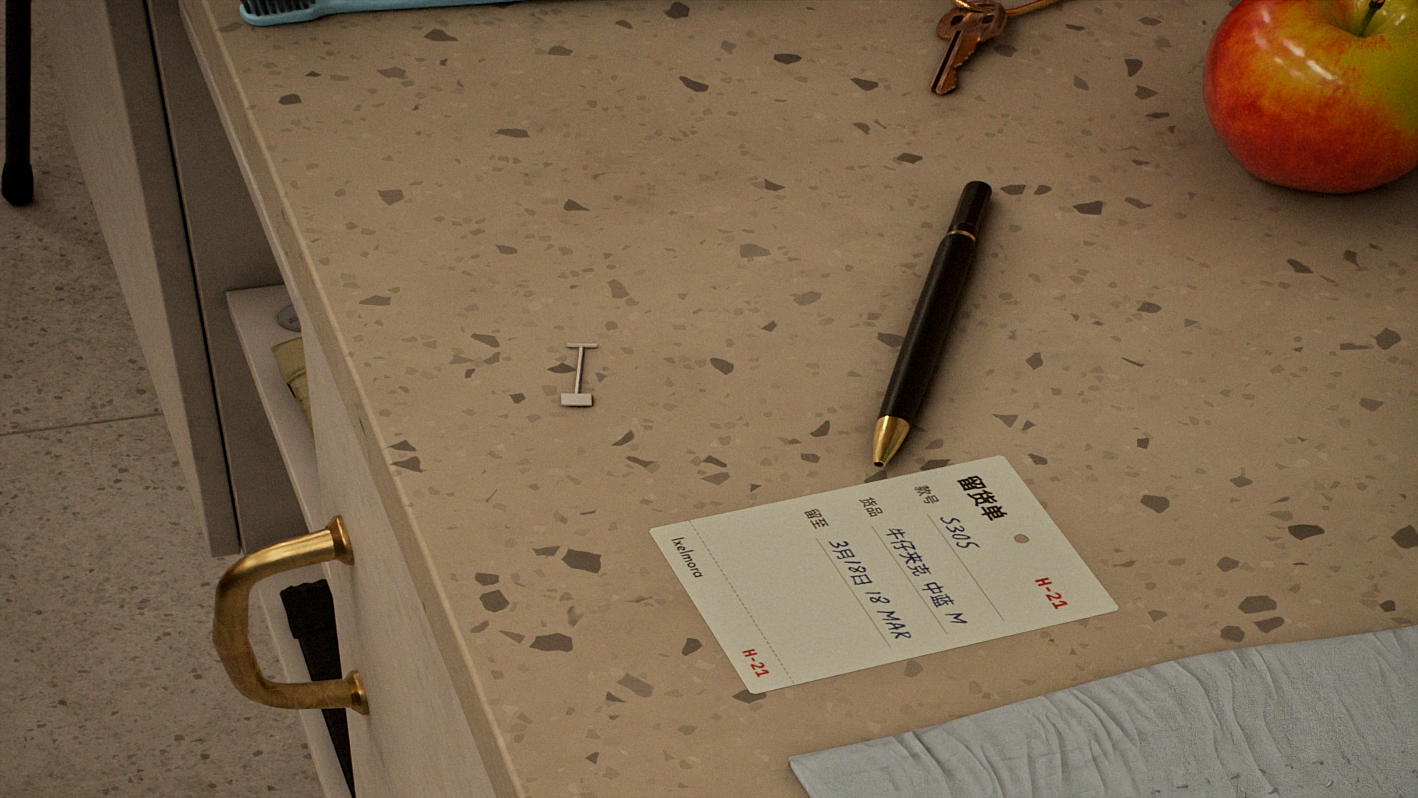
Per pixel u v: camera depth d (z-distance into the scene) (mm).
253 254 1447
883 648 697
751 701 682
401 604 792
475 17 863
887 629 702
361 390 747
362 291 774
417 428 738
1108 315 790
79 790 1684
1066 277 800
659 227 802
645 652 690
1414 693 694
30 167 2025
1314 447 759
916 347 761
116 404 1911
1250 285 804
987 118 848
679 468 736
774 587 708
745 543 718
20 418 1895
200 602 1794
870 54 865
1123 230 816
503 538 713
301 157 811
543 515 720
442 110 831
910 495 735
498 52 852
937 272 784
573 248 793
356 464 806
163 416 1907
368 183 805
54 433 1888
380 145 817
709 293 784
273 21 849
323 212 795
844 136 837
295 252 800
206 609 1790
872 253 801
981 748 671
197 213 1408
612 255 792
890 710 683
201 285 1458
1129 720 681
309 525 1364
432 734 805
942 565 718
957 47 865
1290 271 809
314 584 1641
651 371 760
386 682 891
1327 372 780
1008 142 841
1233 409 767
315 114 825
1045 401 764
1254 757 676
